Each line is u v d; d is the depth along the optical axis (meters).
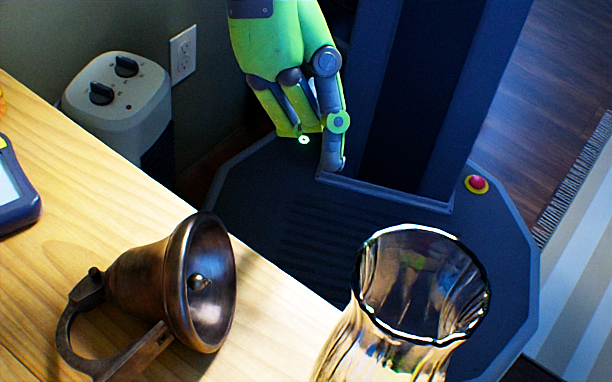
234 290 0.531
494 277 1.204
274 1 0.438
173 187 1.119
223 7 1.362
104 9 1.078
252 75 0.463
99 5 1.063
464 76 1.055
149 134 0.954
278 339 0.522
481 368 1.088
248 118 1.694
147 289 0.468
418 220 1.263
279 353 0.515
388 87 1.105
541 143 1.827
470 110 1.102
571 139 1.855
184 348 0.508
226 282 0.533
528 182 1.729
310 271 1.163
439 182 1.238
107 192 0.589
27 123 0.627
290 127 0.510
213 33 1.384
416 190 1.266
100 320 0.512
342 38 1.750
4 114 0.629
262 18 0.441
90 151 0.615
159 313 0.468
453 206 1.295
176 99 1.405
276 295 0.547
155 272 0.464
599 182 1.756
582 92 1.994
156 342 0.460
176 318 0.448
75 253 0.546
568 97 1.969
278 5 0.438
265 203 1.243
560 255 1.586
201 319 0.515
